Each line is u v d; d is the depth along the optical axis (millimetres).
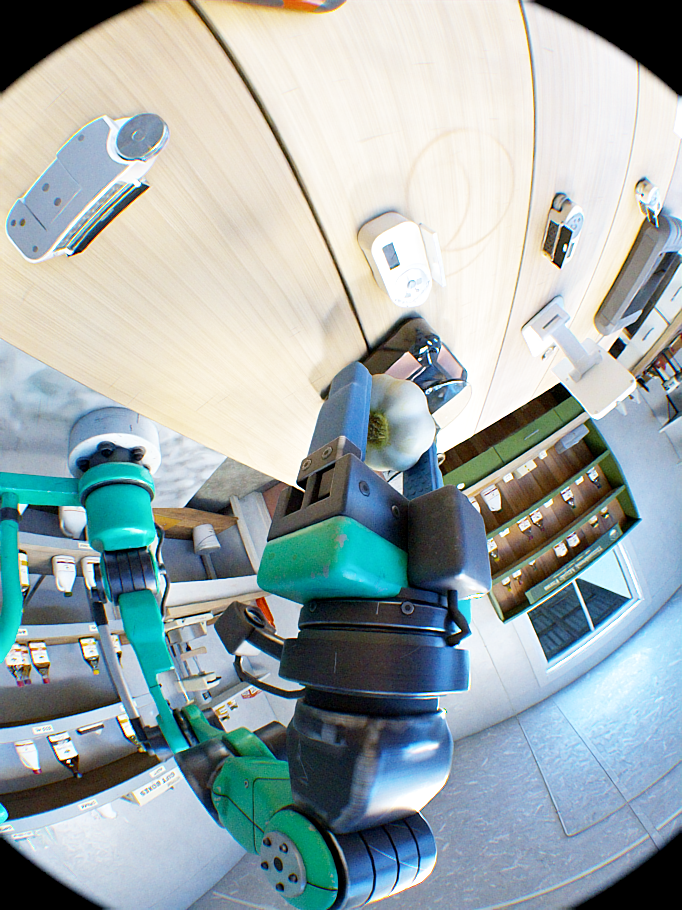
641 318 1260
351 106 59
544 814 418
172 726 186
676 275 523
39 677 622
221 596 1584
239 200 87
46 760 343
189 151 58
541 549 1542
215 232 96
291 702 1888
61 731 398
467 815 667
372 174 94
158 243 87
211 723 214
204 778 73
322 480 88
